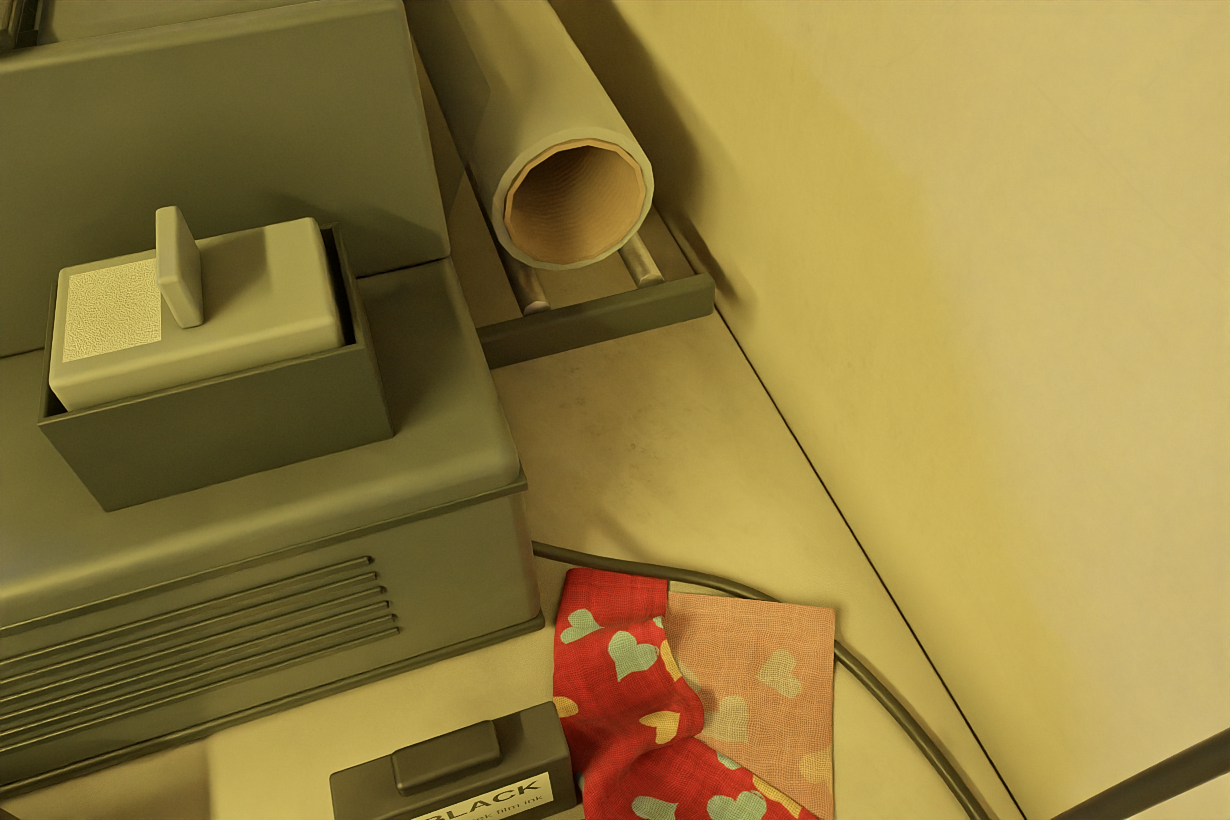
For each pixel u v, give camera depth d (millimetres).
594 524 492
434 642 415
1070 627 330
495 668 438
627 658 431
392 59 332
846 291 428
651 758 407
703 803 393
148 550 311
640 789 394
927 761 407
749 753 408
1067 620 330
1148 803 200
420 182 373
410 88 342
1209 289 237
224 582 332
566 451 525
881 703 421
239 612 346
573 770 386
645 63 620
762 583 467
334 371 307
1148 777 197
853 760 408
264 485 327
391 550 352
